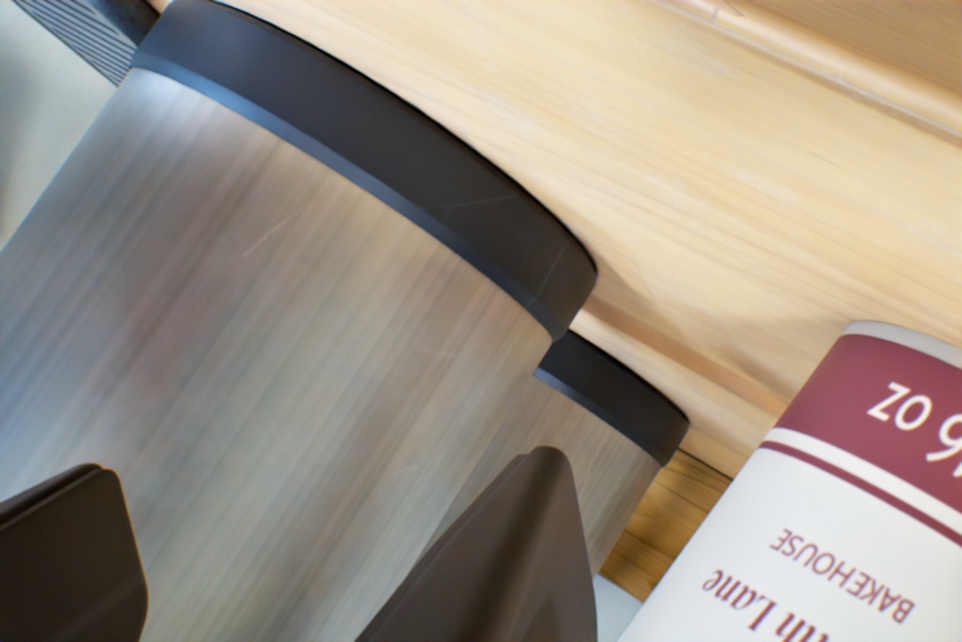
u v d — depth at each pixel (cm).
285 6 31.8
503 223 34.8
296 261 32.9
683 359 46.2
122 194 34.0
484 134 32.1
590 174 29.6
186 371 32.3
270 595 33.5
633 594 75.2
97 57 52.9
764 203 24.2
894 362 25.9
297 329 32.9
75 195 35.0
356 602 36.0
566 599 7.4
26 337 33.3
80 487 9.0
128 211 33.7
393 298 33.7
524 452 55.6
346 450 33.8
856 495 24.7
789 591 24.3
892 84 17.0
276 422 32.8
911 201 19.8
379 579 36.5
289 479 33.1
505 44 24.4
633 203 29.8
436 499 37.3
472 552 6.5
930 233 20.6
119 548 9.3
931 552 24.1
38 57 99.2
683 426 60.7
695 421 60.9
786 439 26.7
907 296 24.3
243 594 33.0
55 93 97.8
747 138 21.5
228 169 33.3
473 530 6.8
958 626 23.9
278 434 32.8
